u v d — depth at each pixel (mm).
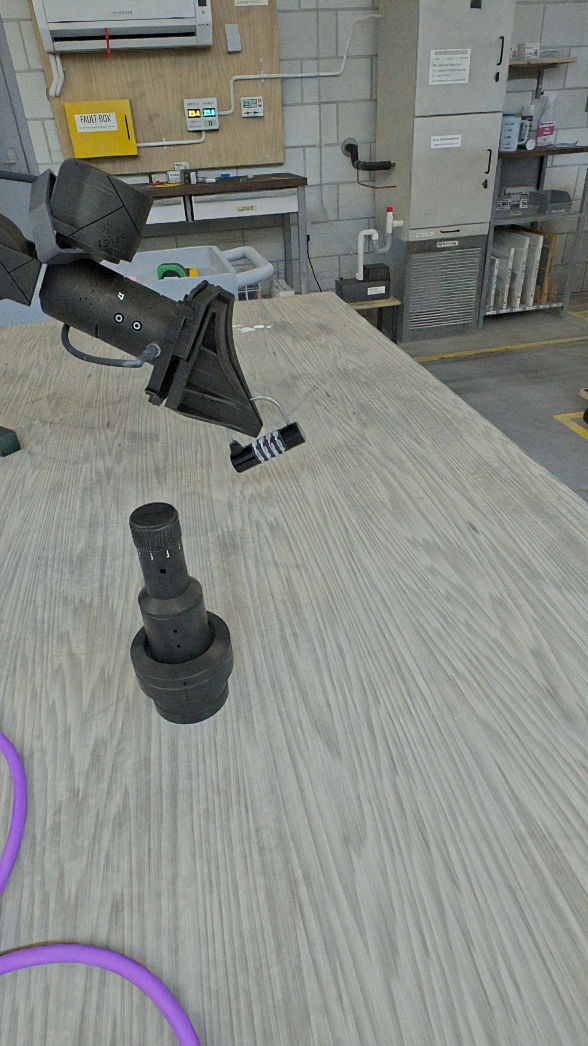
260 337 1078
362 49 3260
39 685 420
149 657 364
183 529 574
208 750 369
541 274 3677
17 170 3228
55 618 477
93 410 833
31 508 621
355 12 3168
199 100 3142
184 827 329
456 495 600
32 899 302
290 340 1054
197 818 333
